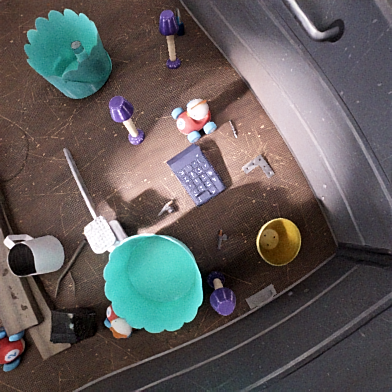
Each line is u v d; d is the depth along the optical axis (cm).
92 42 46.8
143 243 47.1
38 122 49.5
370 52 20.9
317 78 29.7
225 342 39.3
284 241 45.8
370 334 23.0
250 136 49.9
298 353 26.5
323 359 23.4
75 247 46.9
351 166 32.8
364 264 36.4
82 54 42.1
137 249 47.0
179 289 46.3
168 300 46.2
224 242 47.7
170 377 35.2
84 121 49.6
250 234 47.9
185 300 43.1
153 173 48.7
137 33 52.3
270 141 49.9
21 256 40.2
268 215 48.3
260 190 48.8
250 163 48.8
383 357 20.1
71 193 48.0
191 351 41.4
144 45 51.9
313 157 42.8
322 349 25.1
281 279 47.1
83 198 47.9
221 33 46.6
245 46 41.8
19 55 51.3
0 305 40.9
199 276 38.0
